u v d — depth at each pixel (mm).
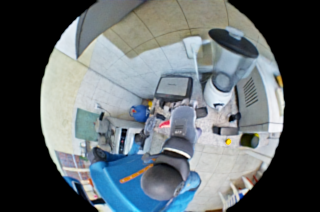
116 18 83
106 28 105
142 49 375
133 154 429
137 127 1027
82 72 515
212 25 109
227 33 53
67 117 349
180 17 130
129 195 92
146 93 1348
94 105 816
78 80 487
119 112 1290
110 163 223
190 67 451
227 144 236
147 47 355
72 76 366
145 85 986
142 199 95
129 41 303
